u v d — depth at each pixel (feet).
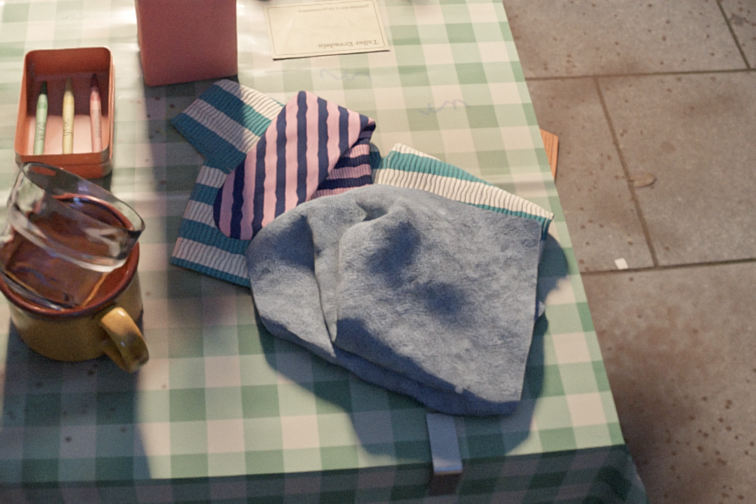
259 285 2.632
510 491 2.502
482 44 3.211
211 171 2.880
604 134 6.119
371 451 2.379
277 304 2.582
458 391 2.388
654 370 5.117
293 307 2.577
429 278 2.525
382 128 2.996
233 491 2.387
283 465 2.356
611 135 6.114
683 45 6.596
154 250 2.728
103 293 2.626
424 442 2.393
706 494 4.698
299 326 2.522
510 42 3.218
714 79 6.407
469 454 2.373
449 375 2.403
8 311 2.604
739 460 4.807
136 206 2.817
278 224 2.695
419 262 2.541
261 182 2.831
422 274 2.527
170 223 2.783
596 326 5.299
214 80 3.107
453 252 2.593
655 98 6.301
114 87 3.000
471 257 2.617
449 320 2.504
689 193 5.844
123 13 3.283
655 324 5.303
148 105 3.044
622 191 5.854
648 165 5.972
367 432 2.410
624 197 5.827
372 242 2.533
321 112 2.910
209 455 2.370
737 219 5.727
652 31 6.672
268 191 2.815
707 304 5.375
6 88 3.081
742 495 4.691
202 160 2.918
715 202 5.803
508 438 2.398
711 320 5.313
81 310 2.365
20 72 3.122
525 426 2.417
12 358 2.520
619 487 2.466
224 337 2.568
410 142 2.965
